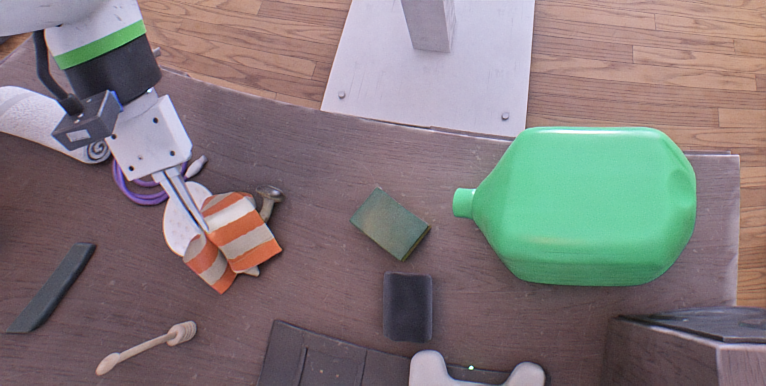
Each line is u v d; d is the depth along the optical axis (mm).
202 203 502
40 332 409
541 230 379
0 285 435
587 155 426
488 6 1298
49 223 470
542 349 419
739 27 1270
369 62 1198
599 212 379
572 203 392
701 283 452
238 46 1236
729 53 1221
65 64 308
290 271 466
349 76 1174
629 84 1176
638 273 374
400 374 389
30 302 415
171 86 605
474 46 1227
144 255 452
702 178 536
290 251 482
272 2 1324
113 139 347
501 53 1215
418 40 1179
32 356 399
